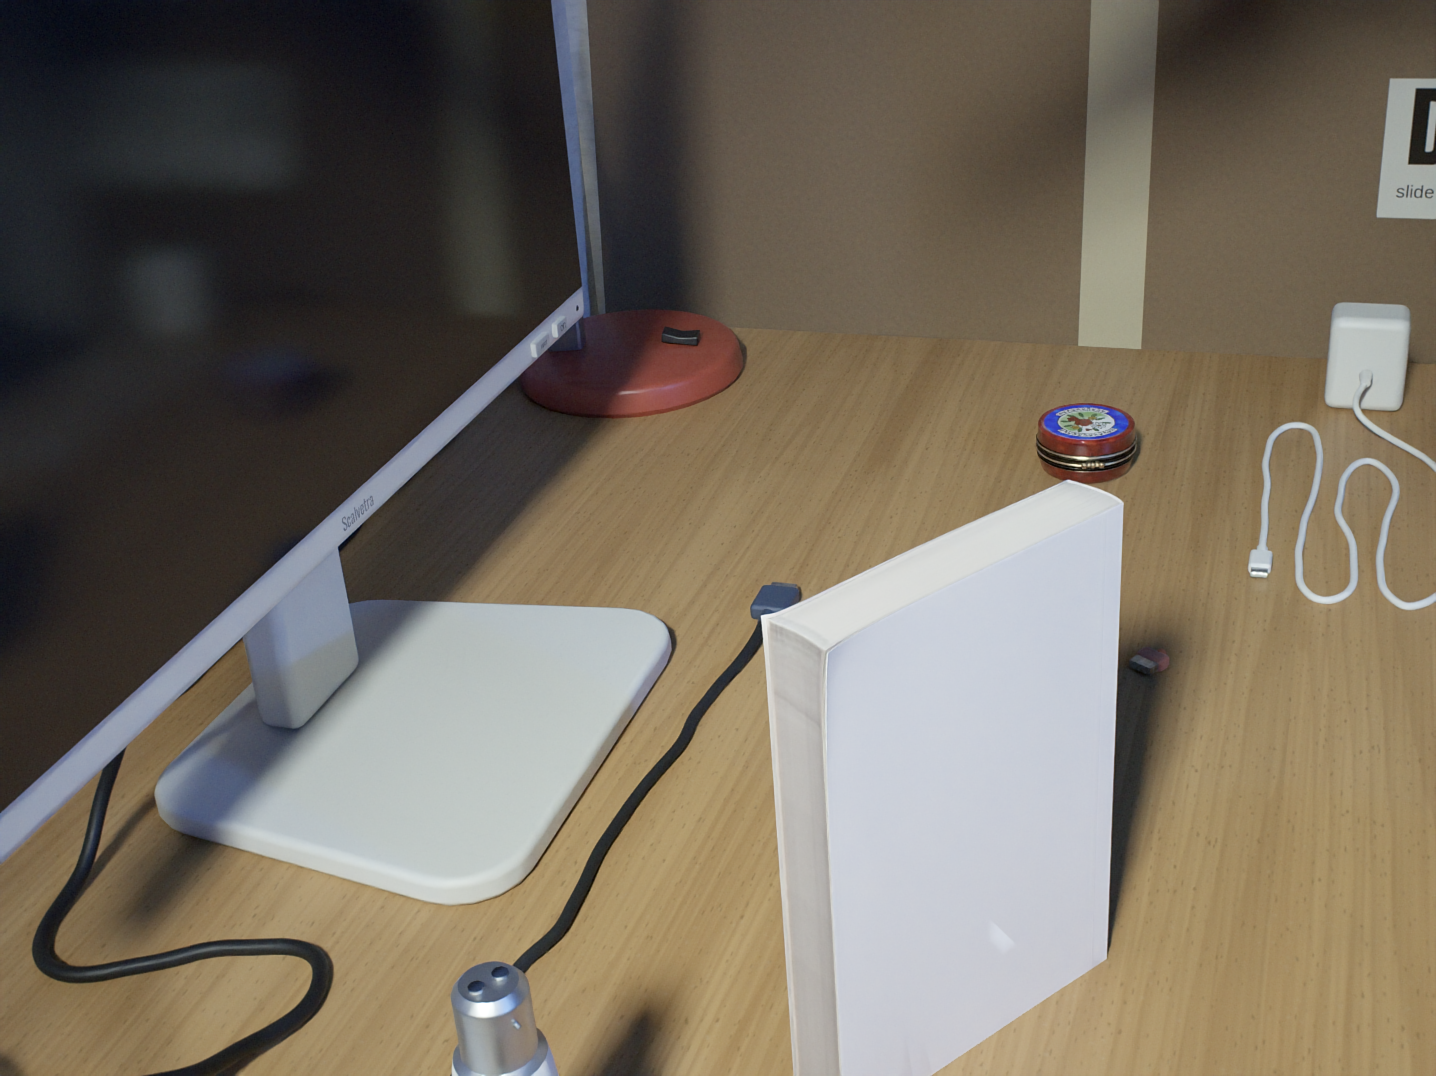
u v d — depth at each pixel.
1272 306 1.227
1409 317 1.039
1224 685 0.812
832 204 1.303
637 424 1.120
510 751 0.781
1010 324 1.292
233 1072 0.638
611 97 1.328
